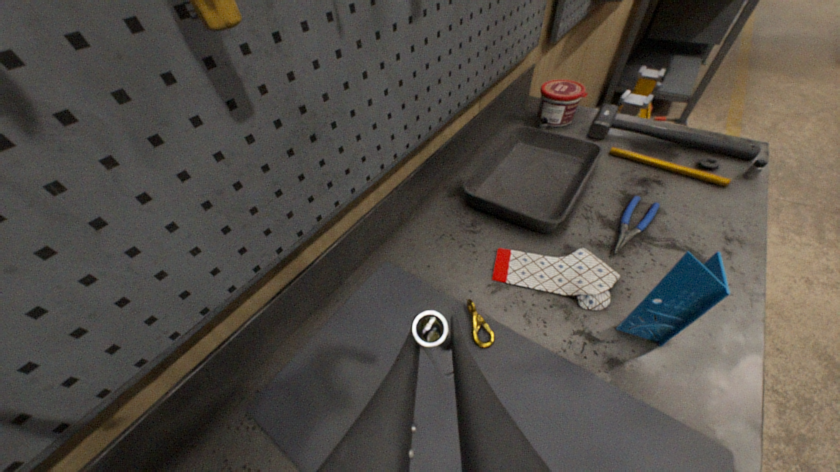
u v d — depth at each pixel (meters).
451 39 0.560
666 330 0.458
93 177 0.247
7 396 0.258
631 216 0.662
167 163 0.284
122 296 0.298
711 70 2.184
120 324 0.306
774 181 1.965
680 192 0.698
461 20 0.562
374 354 0.504
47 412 0.286
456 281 0.588
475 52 0.646
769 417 1.154
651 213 0.646
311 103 0.380
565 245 0.625
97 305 0.284
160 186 0.287
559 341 0.498
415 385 0.115
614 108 0.870
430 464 0.402
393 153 0.556
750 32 3.597
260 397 0.474
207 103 0.291
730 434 0.401
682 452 0.390
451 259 0.624
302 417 0.451
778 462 1.067
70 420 0.304
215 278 0.370
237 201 0.353
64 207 0.241
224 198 0.340
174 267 0.326
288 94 0.352
